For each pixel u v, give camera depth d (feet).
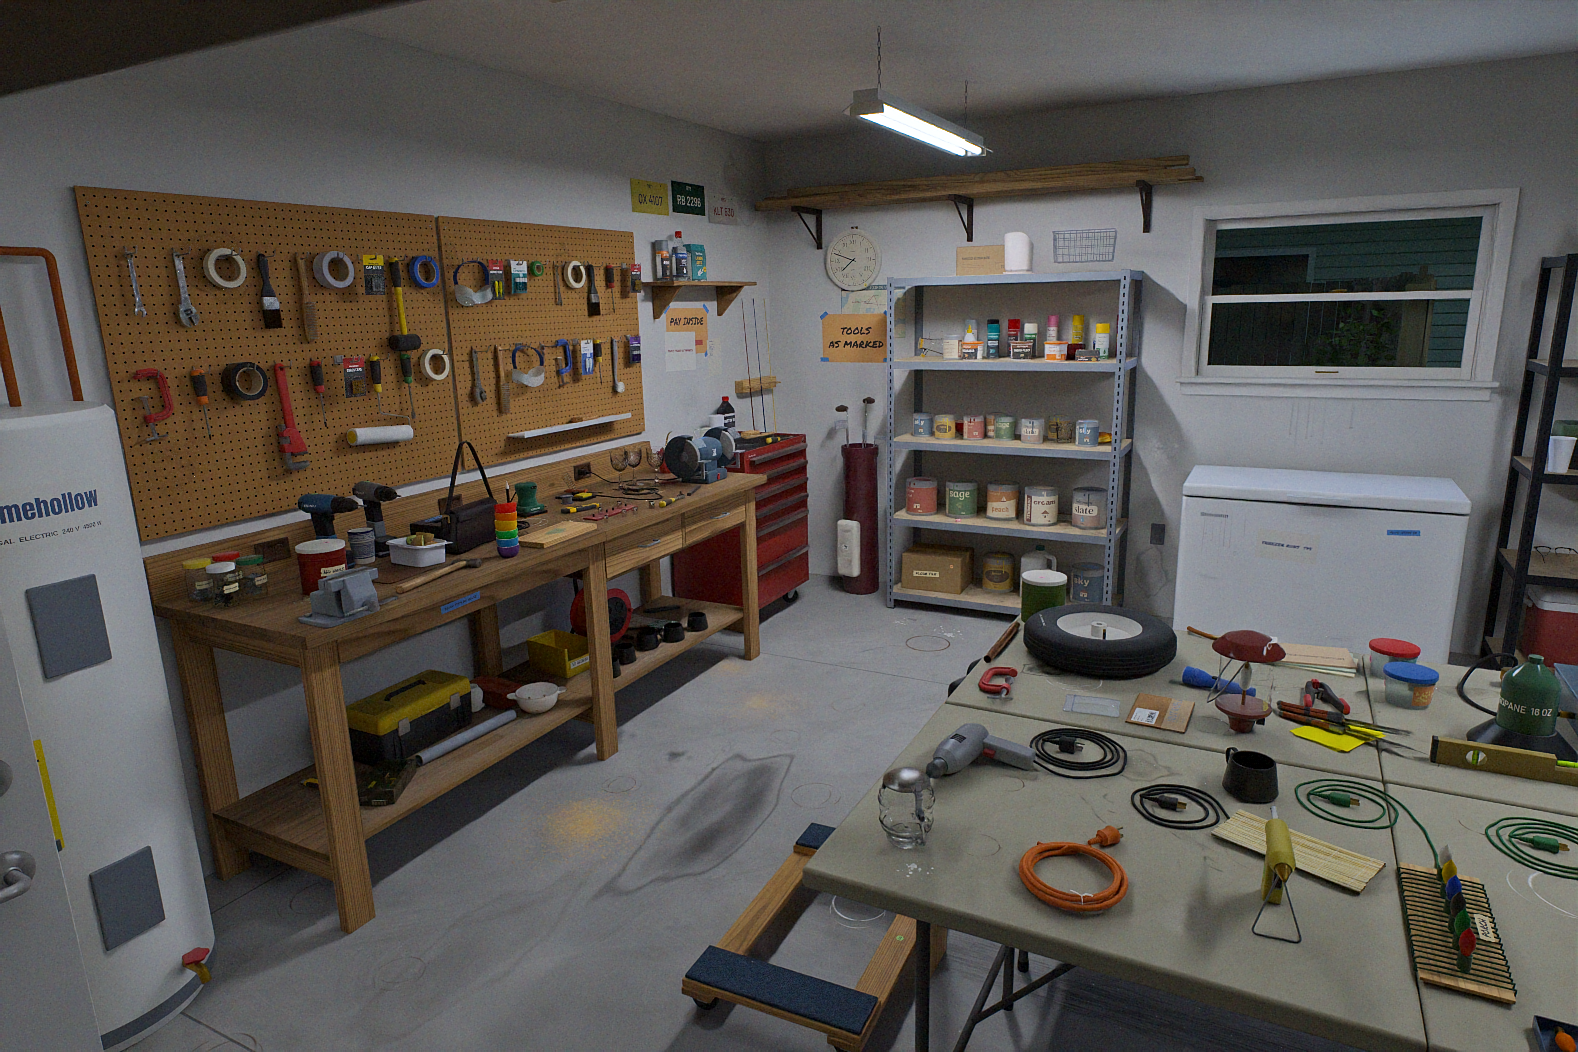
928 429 16.972
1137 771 6.361
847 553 17.913
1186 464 15.885
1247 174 14.564
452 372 11.874
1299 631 13.707
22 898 4.297
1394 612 13.091
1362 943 4.645
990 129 16.170
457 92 11.561
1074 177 14.776
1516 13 10.689
